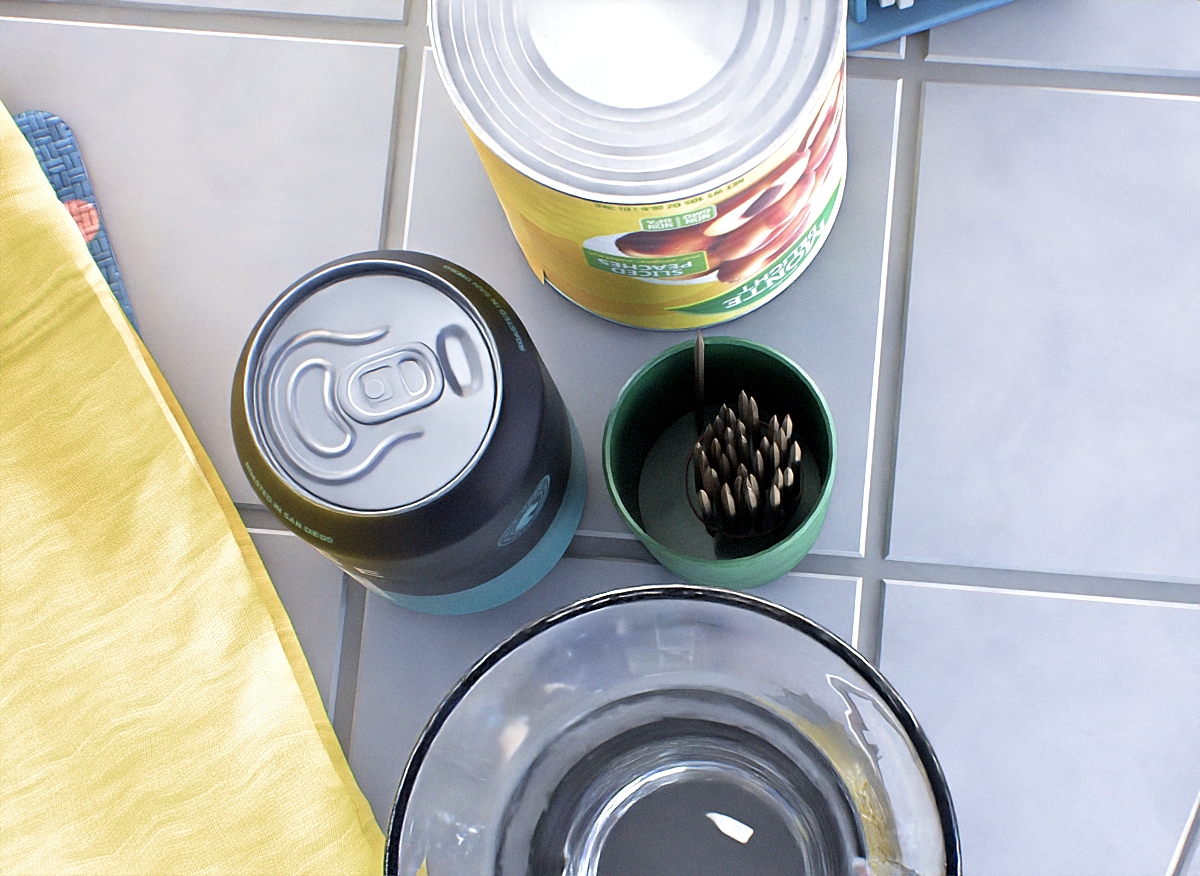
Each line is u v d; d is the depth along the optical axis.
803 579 0.572
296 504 0.481
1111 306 0.577
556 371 0.582
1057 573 0.570
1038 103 0.584
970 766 0.564
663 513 0.573
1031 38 0.587
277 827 0.555
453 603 0.549
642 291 0.548
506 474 0.484
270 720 0.556
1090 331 0.576
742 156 0.482
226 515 0.574
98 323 0.568
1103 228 0.579
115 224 0.594
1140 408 0.573
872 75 0.589
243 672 0.560
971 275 0.580
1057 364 0.576
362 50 0.596
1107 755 0.563
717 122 0.484
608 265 0.531
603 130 0.484
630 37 0.487
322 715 0.565
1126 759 0.562
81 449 0.574
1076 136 0.583
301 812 0.553
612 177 0.483
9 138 0.583
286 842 0.554
